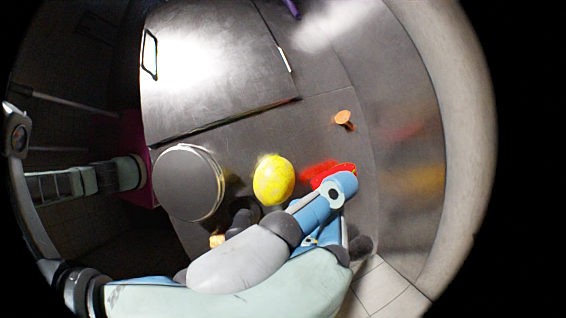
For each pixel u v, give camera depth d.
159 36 0.319
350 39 0.229
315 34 0.306
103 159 0.592
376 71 0.199
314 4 0.272
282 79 0.288
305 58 0.301
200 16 0.316
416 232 0.117
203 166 0.224
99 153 0.597
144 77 0.310
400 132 0.180
